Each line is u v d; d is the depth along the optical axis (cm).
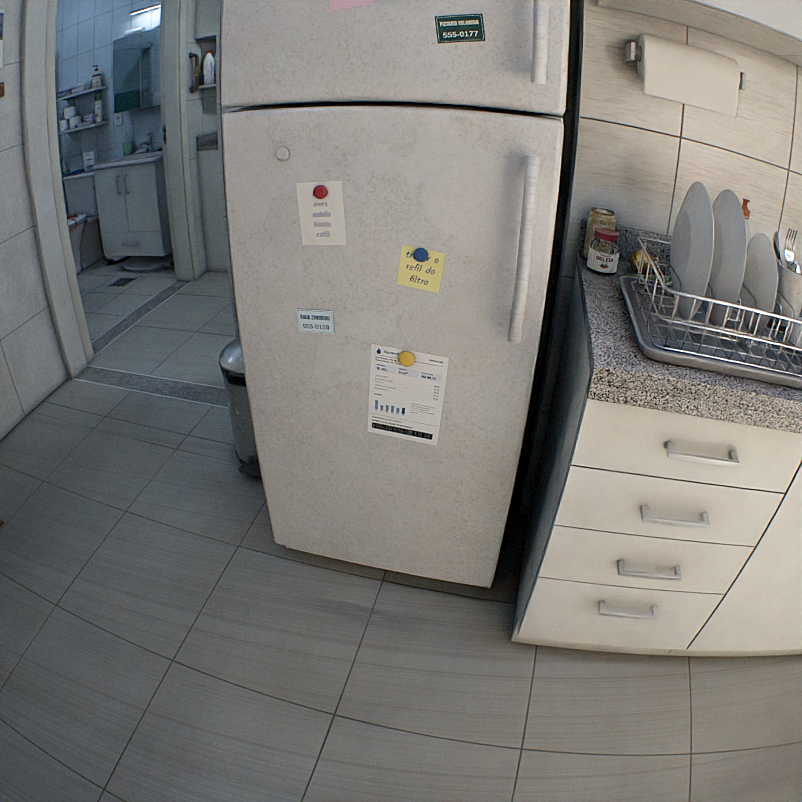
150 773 94.4
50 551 148.9
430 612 142.7
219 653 127.5
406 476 122.3
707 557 96.4
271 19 74.4
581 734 109.1
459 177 84.8
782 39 63.6
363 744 108.8
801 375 74.6
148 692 114.0
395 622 139.7
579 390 93.7
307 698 118.8
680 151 104.6
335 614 141.3
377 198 90.0
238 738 107.1
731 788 87.0
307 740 108.7
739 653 120.8
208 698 115.6
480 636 135.9
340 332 106.2
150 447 197.4
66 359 231.2
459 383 106.3
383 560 140.4
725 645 110.9
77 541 154.3
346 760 104.8
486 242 89.9
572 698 118.2
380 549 138.2
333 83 79.8
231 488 181.2
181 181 301.1
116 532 159.9
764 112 91.7
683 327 90.9
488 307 96.4
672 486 89.3
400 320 101.9
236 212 96.9
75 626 126.9
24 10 133.3
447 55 73.5
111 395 226.4
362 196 90.3
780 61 82.5
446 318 99.5
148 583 144.3
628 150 108.3
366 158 86.3
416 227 91.4
